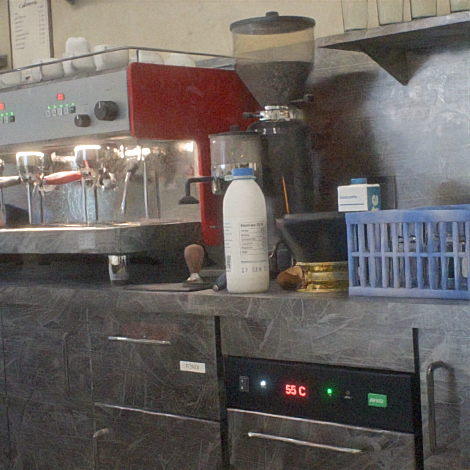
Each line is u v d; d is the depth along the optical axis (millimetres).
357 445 1801
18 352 2480
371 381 1772
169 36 3005
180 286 2155
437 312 1647
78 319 2313
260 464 1962
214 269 2405
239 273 1980
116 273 2337
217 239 2492
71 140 2461
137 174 2641
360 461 1799
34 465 2464
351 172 2575
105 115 2318
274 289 2045
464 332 1639
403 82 2436
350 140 2571
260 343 1945
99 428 2286
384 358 1753
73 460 2358
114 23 3168
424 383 1696
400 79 2425
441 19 2101
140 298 2135
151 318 2146
